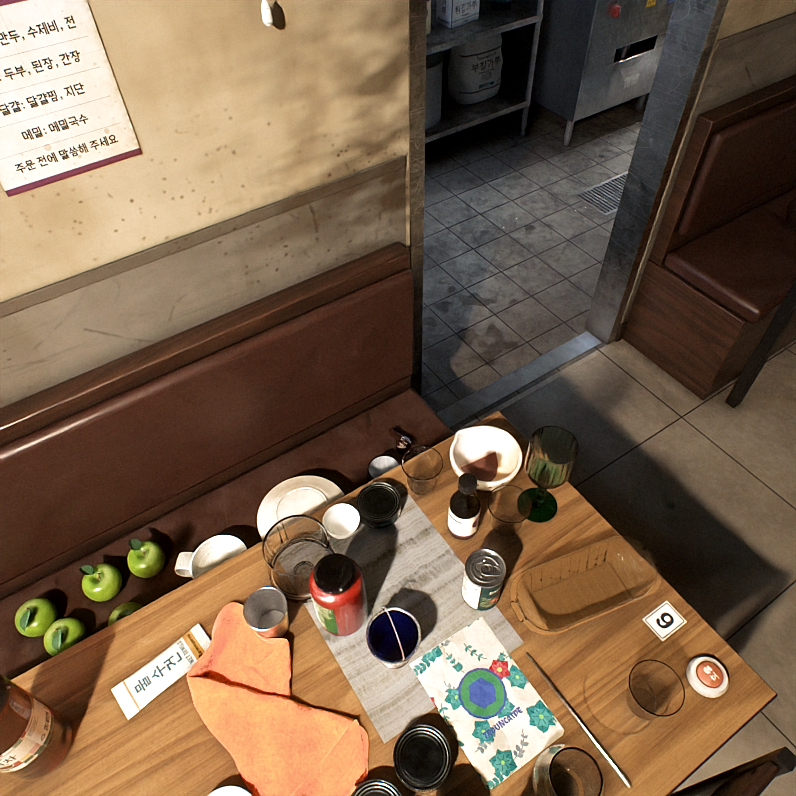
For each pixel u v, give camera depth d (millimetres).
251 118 1104
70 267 1092
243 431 1473
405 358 1648
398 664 1027
